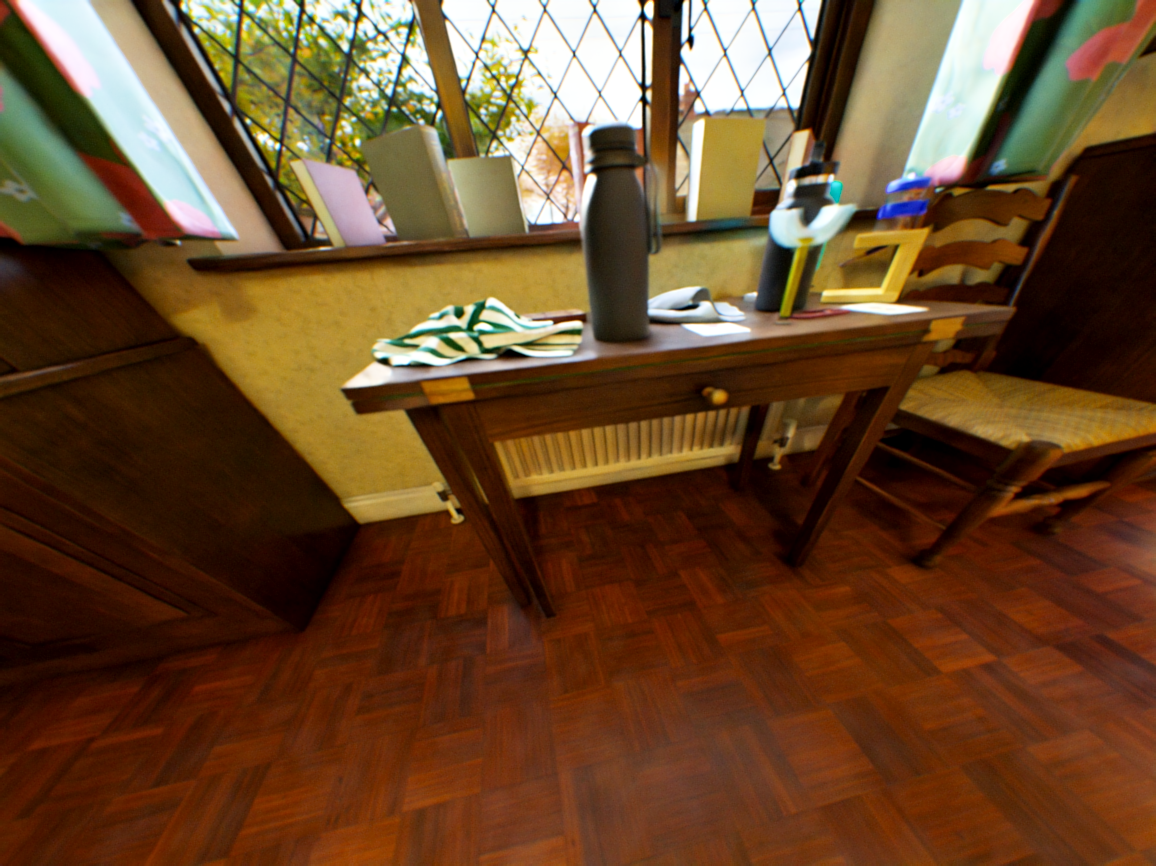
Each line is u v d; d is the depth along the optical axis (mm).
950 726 553
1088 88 517
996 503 643
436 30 661
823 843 456
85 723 654
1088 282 820
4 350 451
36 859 498
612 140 315
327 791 540
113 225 433
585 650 705
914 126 733
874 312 478
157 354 616
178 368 659
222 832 508
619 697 625
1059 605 713
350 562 974
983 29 553
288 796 538
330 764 570
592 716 602
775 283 513
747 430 978
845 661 649
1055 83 525
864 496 1057
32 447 446
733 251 804
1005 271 975
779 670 644
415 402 369
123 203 479
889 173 799
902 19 708
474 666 693
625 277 383
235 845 495
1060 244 846
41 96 412
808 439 1268
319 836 497
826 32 784
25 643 642
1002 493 632
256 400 822
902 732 551
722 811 488
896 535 911
